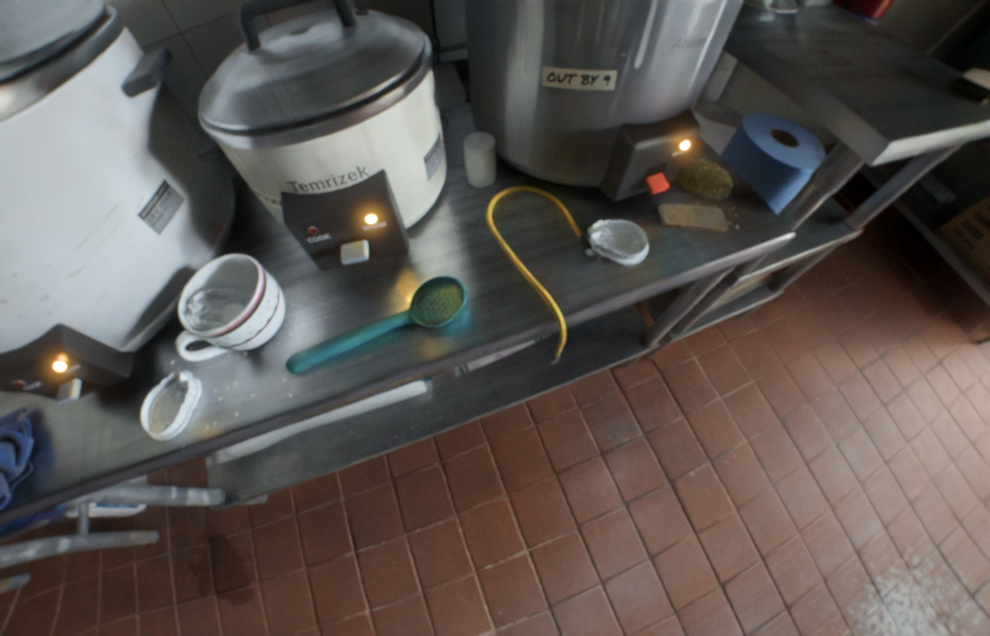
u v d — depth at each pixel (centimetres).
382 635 77.7
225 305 37.9
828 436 100.3
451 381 89.4
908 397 105.5
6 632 70.3
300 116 27.2
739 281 67.4
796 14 53.1
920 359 112.5
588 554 87.4
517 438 101.8
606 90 35.9
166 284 36.5
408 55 31.7
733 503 92.5
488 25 35.6
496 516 91.9
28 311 24.3
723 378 110.2
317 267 45.5
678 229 48.8
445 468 97.8
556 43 32.7
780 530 88.2
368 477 96.2
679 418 104.4
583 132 41.1
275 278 44.7
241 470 77.9
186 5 40.3
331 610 79.8
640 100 37.1
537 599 82.4
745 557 85.5
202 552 84.1
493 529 90.3
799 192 49.5
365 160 33.5
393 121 32.6
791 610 78.2
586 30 30.7
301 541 87.7
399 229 39.5
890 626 73.7
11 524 65.8
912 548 82.7
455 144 57.7
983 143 96.5
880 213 150.1
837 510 89.7
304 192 34.2
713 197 51.9
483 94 44.7
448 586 83.7
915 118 36.7
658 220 49.6
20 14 20.3
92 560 79.2
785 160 55.4
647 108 38.3
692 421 103.7
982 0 86.6
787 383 109.0
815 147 57.9
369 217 36.1
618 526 90.5
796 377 110.0
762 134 58.8
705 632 77.3
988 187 118.7
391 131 33.2
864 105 36.9
